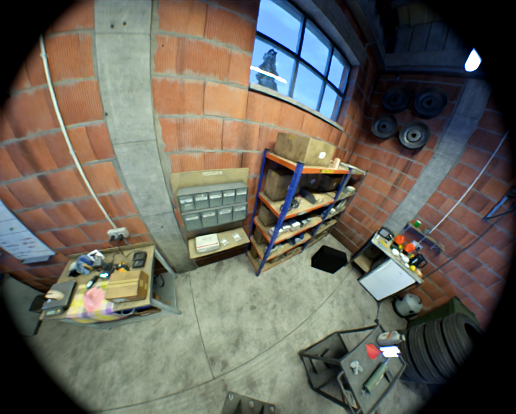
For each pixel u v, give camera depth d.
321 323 1.119
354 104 1.196
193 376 0.573
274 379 0.627
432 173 0.831
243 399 0.459
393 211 1.412
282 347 0.905
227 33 0.404
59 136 0.265
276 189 1.076
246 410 0.379
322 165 0.925
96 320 0.393
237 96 0.686
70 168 0.375
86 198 0.511
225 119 0.754
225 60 0.509
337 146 1.547
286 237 1.261
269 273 1.752
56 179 0.335
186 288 1.354
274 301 1.385
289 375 0.654
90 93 0.275
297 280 1.675
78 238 0.566
